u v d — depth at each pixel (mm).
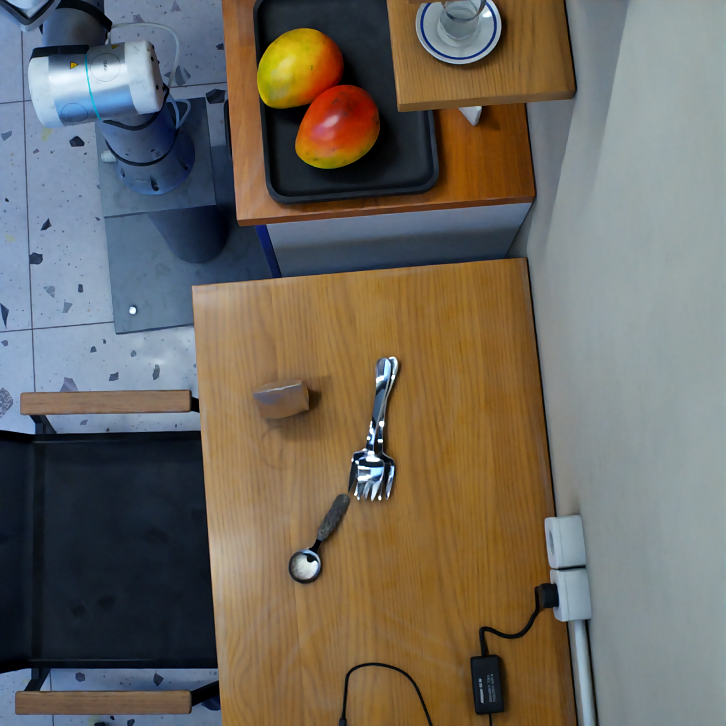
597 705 1672
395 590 1874
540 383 1925
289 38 1725
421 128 1810
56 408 2012
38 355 2687
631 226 1253
